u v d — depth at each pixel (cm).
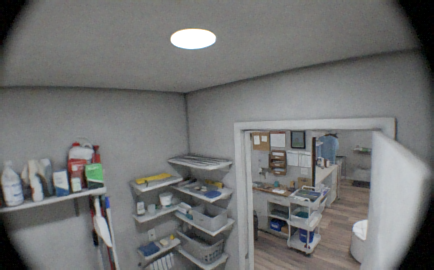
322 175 387.5
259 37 73.2
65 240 131.3
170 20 56.9
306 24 62.4
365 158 572.8
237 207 167.7
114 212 158.0
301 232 306.4
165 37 68.8
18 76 91.6
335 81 108.6
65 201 132.8
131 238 167.8
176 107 200.3
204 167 153.9
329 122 111.7
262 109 144.7
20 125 113.6
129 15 51.7
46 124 124.8
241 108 158.1
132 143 169.1
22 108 114.2
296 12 54.6
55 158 128.9
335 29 65.6
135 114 170.7
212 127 183.7
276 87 135.4
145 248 169.7
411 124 84.0
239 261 171.1
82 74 106.5
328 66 110.4
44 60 76.4
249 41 76.9
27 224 114.2
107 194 154.4
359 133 580.6
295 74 125.1
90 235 144.1
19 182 96.6
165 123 191.6
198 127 198.1
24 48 60.6
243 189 163.8
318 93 116.2
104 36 62.9
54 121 128.4
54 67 87.7
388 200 49.3
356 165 592.8
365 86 97.9
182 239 206.9
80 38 61.8
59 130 130.7
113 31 60.1
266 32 68.8
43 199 105.2
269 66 117.3
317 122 116.7
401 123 87.4
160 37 68.5
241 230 167.0
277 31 68.1
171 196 182.0
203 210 183.8
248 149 167.7
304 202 280.7
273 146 367.8
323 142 491.7
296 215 312.5
